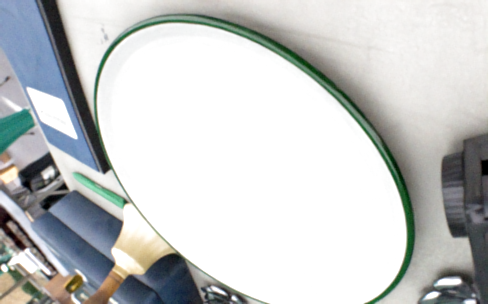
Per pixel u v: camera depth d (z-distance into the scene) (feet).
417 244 0.598
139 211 0.978
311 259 0.735
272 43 0.434
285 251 0.764
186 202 0.852
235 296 1.107
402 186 0.465
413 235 0.510
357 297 0.721
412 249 0.529
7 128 2.174
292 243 0.731
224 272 0.996
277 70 0.489
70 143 1.023
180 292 1.191
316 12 0.442
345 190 0.565
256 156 0.620
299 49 0.487
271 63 0.486
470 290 0.577
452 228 0.381
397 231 0.549
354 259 0.664
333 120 0.496
